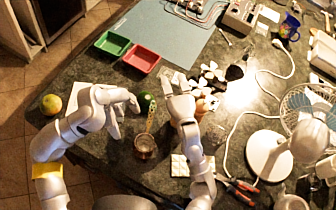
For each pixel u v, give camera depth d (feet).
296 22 3.698
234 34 3.731
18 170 4.868
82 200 4.804
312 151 1.695
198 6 3.667
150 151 2.419
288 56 3.694
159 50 3.282
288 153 2.679
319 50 3.739
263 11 4.255
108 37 3.273
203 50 3.423
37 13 5.339
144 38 3.362
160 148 2.574
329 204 2.465
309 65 3.683
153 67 2.990
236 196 2.359
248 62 3.447
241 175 2.536
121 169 2.394
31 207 4.523
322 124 1.783
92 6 7.445
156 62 3.023
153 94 2.911
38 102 2.628
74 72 2.912
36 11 5.269
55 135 1.515
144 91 2.729
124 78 2.971
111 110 1.845
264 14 4.204
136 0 3.884
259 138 2.726
